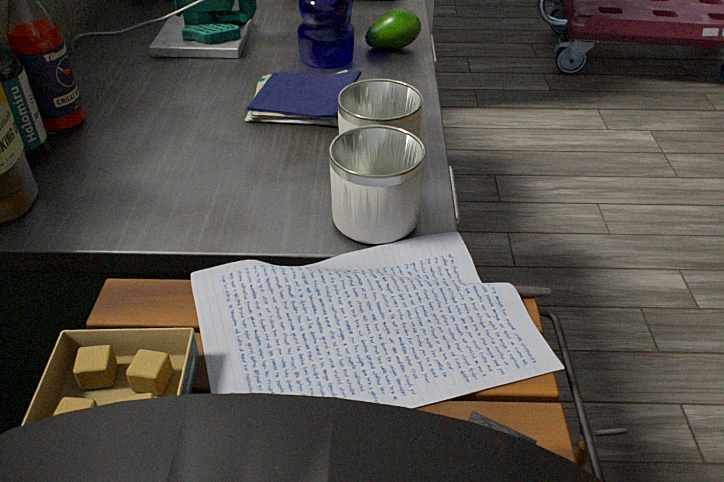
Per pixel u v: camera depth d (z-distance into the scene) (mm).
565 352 591
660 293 1776
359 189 638
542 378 541
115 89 946
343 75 940
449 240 686
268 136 849
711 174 2209
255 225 710
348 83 913
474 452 305
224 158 810
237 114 892
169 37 1045
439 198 748
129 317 591
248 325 577
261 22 1135
